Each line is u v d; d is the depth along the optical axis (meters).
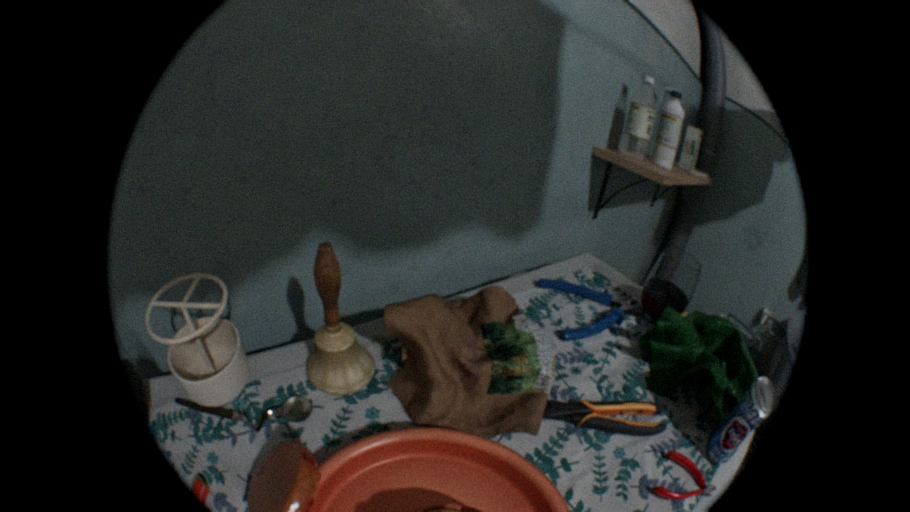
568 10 0.453
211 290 0.359
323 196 0.407
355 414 0.297
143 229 0.250
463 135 0.488
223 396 0.237
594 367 0.395
